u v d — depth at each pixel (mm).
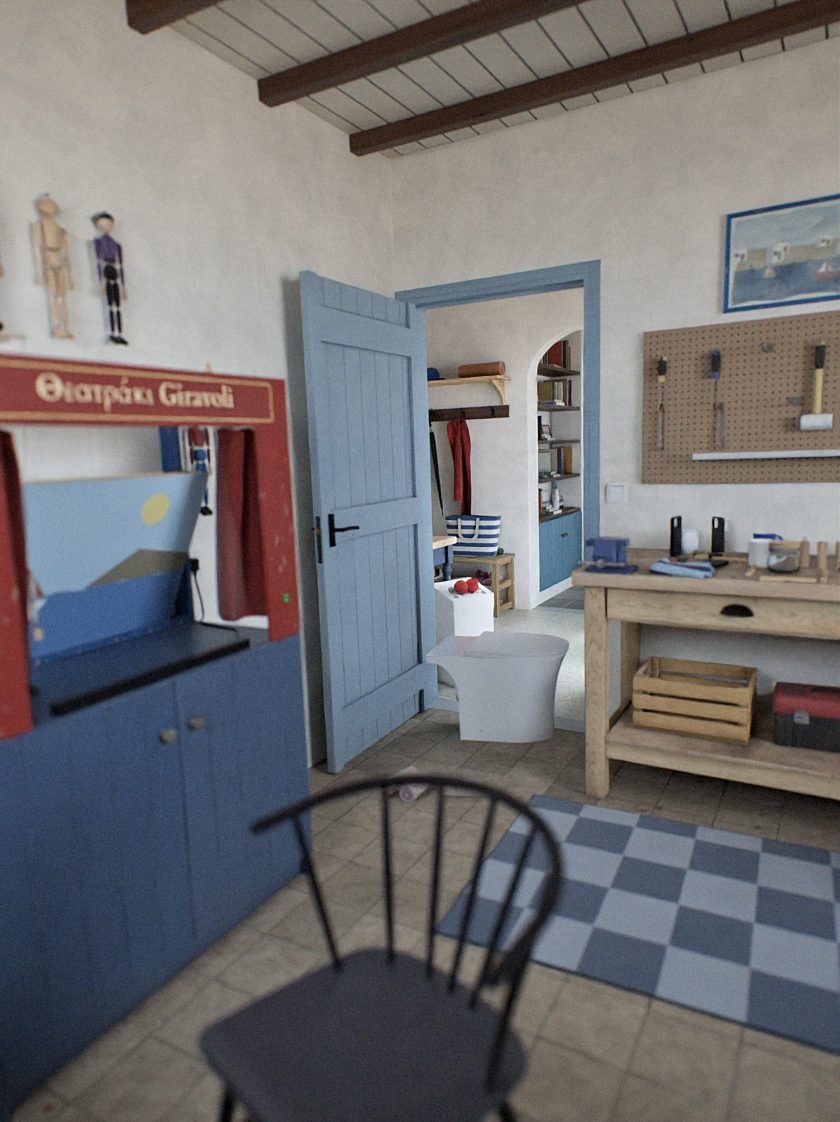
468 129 3269
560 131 3159
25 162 2037
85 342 2208
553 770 3117
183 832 1926
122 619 2254
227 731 2046
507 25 2352
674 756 2716
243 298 2760
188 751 1927
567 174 3170
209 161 2595
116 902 1758
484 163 3339
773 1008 1799
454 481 6139
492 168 3325
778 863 2390
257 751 2155
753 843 2509
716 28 2543
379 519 3363
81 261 2188
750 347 2903
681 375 3039
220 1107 1184
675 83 2924
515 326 5813
